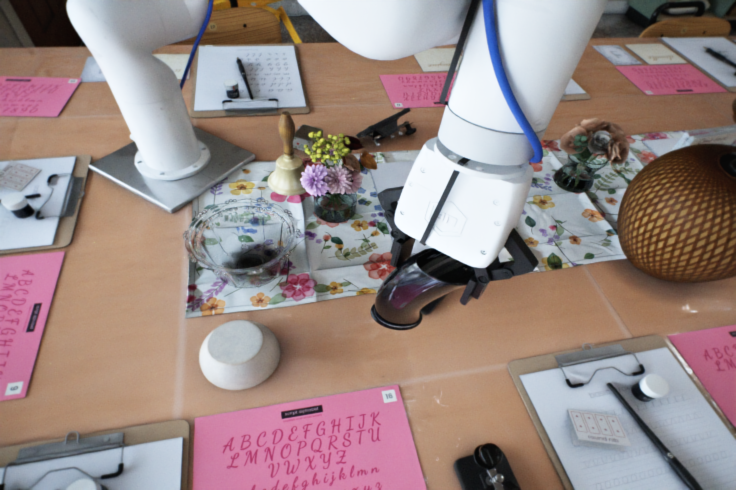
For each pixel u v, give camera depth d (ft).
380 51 0.884
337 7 0.850
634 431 1.810
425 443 1.731
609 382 1.926
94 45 1.912
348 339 2.002
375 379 1.887
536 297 2.244
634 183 2.213
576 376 1.952
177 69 3.400
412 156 2.919
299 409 1.774
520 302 2.215
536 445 1.760
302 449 1.676
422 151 1.193
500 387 1.909
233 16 4.075
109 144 2.763
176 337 1.941
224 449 1.654
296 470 1.626
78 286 2.071
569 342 2.085
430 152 1.171
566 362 1.981
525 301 2.222
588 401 1.879
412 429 1.762
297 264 2.256
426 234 1.309
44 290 2.038
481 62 0.932
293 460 1.648
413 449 1.708
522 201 1.150
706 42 4.532
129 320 1.977
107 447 1.604
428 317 2.114
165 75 2.144
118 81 2.070
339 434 1.723
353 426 1.747
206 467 1.609
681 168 2.005
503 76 0.898
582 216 2.667
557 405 1.857
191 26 2.081
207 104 3.103
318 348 1.961
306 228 2.424
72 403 1.722
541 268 2.366
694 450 1.778
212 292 2.102
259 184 2.626
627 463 1.724
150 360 1.863
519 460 1.717
